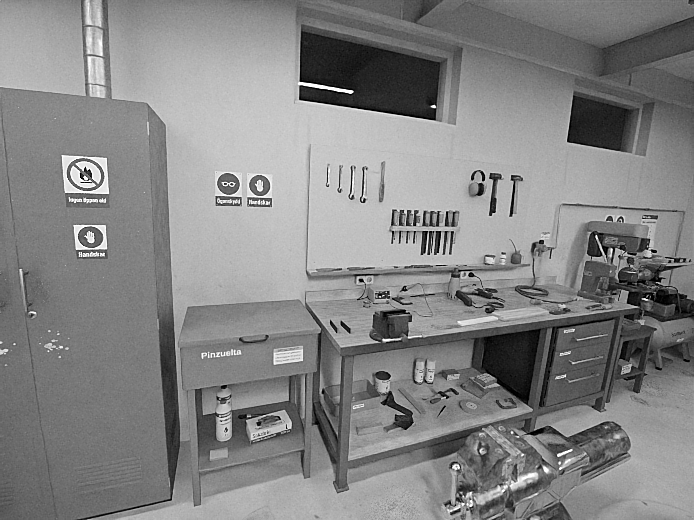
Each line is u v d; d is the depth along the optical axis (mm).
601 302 2466
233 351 1564
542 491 1522
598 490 1849
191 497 1706
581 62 2725
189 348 1489
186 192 1854
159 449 1563
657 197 3442
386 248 2339
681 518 1676
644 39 2532
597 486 1877
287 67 1924
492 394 2441
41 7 1489
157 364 1493
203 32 1742
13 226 1216
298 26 1995
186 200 1861
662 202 3492
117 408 1464
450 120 2452
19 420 1334
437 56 2364
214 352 1533
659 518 1676
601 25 2424
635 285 2717
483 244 2649
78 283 1328
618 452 1730
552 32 2562
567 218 2992
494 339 2732
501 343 2663
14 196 1204
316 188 2084
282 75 1922
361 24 2067
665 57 2368
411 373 2662
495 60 2420
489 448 1450
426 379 2549
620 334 2602
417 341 1718
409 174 2300
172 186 1823
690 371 3294
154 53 1682
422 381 2539
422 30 2152
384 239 2321
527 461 1446
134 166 1326
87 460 1456
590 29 2493
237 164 1923
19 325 1277
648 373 3230
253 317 1801
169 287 1807
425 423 2092
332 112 2064
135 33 1638
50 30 1517
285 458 2005
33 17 1486
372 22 2051
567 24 2448
